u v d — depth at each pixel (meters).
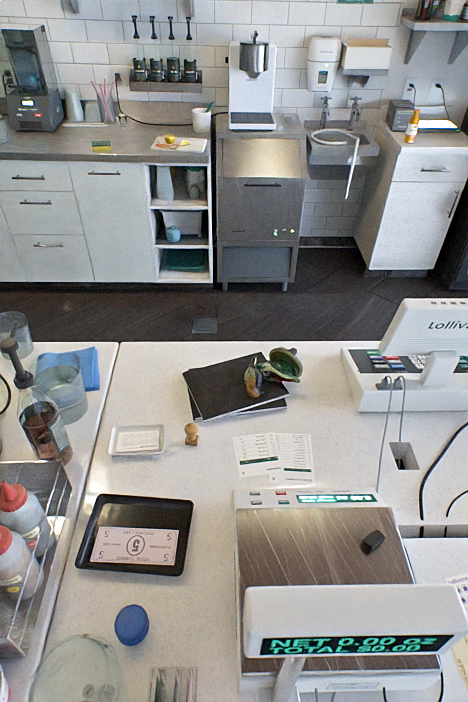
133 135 2.570
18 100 2.485
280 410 1.126
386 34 2.588
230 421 1.097
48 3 2.453
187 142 2.440
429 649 0.435
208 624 0.775
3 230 2.634
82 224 2.621
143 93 2.746
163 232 2.861
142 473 0.987
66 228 2.635
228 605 0.797
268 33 2.567
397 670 0.641
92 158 2.359
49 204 2.491
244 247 2.781
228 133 2.494
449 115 2.865
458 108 2.861
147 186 2.504
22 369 0.824
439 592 0.424
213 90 2.746
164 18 2.507
